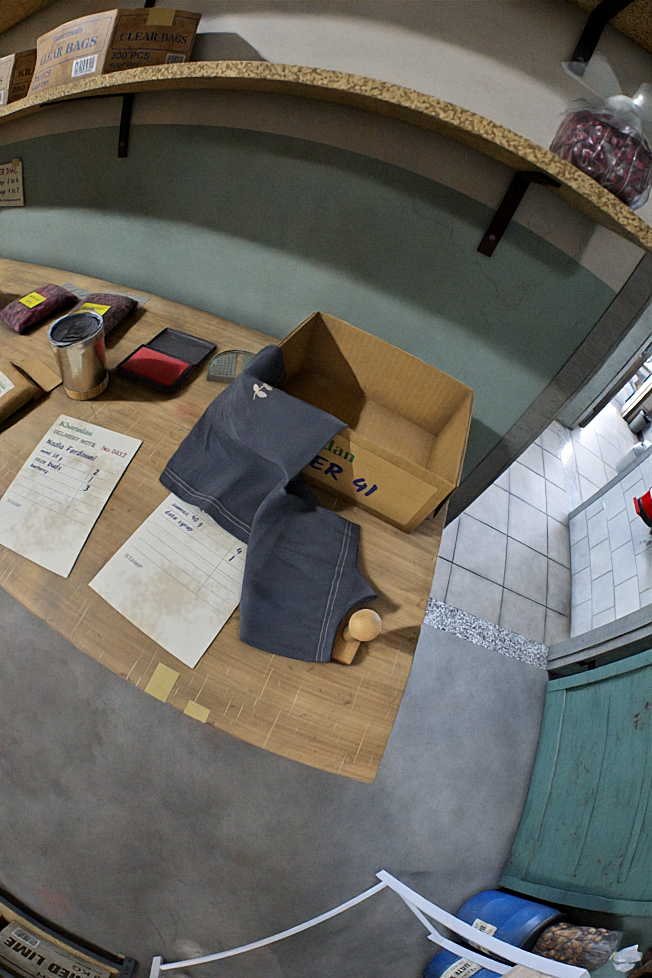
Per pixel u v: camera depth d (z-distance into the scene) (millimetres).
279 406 404
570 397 520
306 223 478
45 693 885
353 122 329
